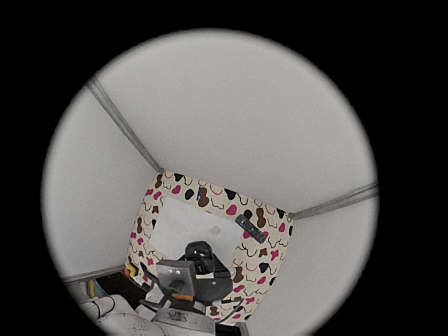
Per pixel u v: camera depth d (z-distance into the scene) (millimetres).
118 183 296
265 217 416
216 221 433
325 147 68
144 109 141
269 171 238
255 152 203
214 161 312
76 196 98
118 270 281
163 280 69
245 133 165
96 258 166
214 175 403
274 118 99
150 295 221
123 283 627
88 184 143
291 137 110
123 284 608
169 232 431
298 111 59
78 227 104
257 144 177
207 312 260
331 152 63
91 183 156
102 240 222
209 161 322
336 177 84
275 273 310
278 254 345
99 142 134
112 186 265
